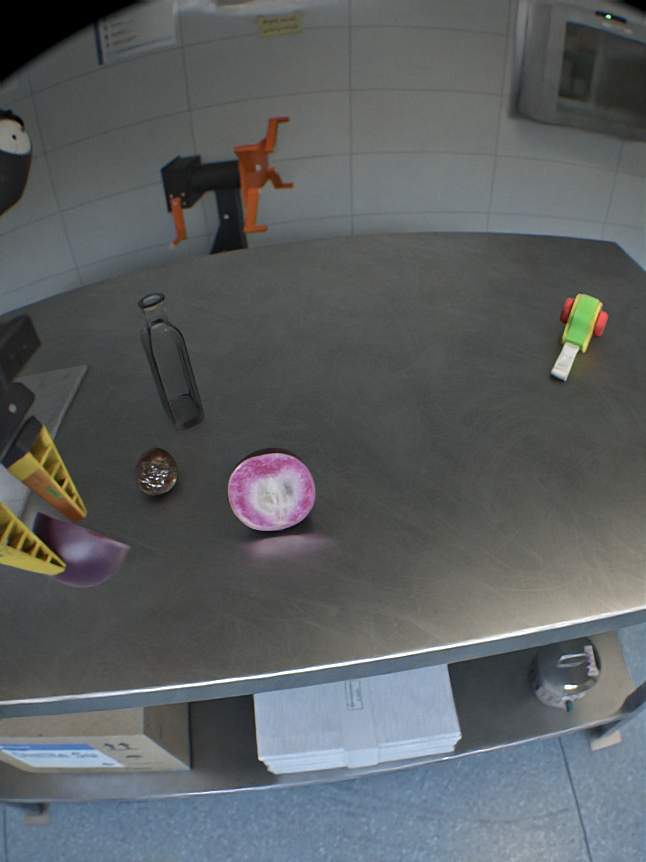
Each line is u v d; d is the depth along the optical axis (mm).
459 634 480
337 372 661
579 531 539
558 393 650
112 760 955
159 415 625
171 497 557
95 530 535
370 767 1073
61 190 1521
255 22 1130
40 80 1054
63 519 544
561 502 558
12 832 1129
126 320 750
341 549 524
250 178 1336
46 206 1555
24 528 308
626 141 1698
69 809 1185
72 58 1029
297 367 667
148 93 1288
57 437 612
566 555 523
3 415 292
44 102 1148
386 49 1320
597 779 1258
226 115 1468
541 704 1142
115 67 1138
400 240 875
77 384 656
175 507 550
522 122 1643
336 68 1373
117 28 985
